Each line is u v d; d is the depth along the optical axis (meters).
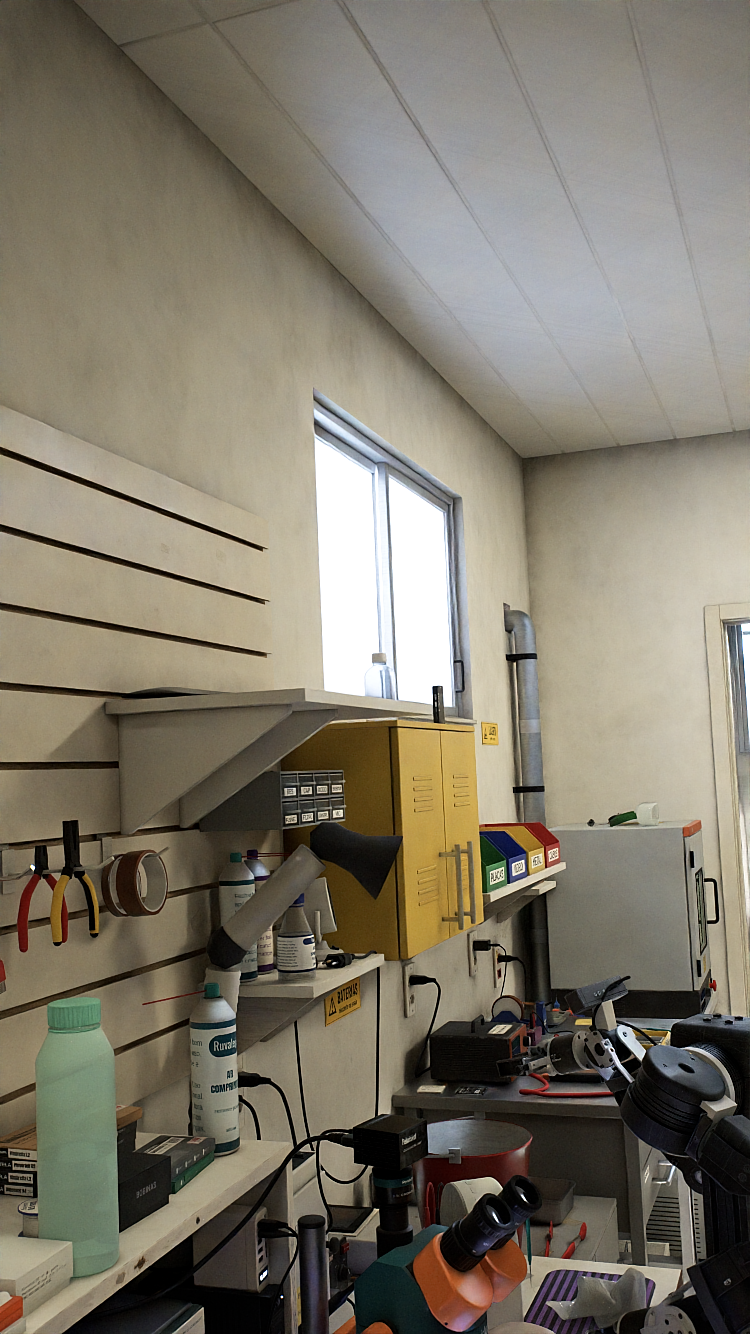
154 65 2.003
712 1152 1.404
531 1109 2.697
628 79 2.104
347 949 2.276
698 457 4.428
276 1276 1.513
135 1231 1.253
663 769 4.397
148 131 2.027
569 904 3.896
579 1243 2.375
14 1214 1.318
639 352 3.506
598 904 3.866
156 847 1.855
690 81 2.119
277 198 2.481
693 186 2.506
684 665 4.396
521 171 2.412
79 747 1.679
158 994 1.831
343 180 2.418
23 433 1.607
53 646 1.638
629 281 2.985
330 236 2.666
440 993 2.930
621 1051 1.820
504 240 2.724
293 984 1.901
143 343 1.962
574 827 4.047
